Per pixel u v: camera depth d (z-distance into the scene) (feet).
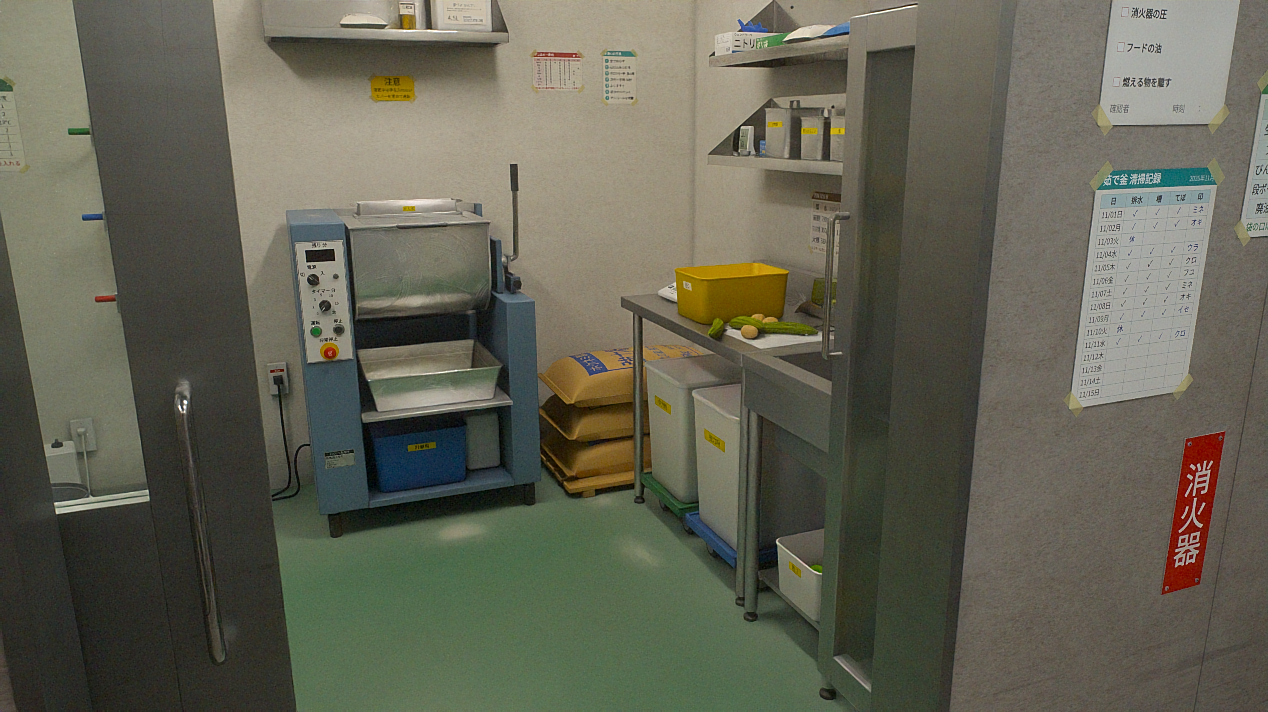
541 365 12.806
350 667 7.875
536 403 10.846
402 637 8.332
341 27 10.171
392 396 10.163
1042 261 3.489
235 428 2.941
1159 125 3.555
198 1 2.625
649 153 12.679
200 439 2.908
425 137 11.482
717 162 10.470
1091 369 3.722
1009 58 3.173
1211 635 4.493
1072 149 3.414
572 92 12.063
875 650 4.196
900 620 3.994
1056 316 3.585
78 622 2.897
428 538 10.334
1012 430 3.639
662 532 10.441
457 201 11.214
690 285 9.242
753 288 9.205
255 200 10.905
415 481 10.674
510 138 11.893
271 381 11.373
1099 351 3.715
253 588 3.085
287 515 10.976
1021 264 3.452
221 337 2.860
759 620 8.572
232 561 3.037
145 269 2.734
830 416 6.538
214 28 2.657
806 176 10.306
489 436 11.211
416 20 11.107
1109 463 3.907
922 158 3.554
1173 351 3.887
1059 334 3.614
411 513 11.006
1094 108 3.408
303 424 11.741
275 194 10.974
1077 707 4.220
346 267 9.650
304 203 11.122
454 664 7.907
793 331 8.634
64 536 2.822
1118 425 3.872
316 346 9.708
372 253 10.087
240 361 2.898
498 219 12.084
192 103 2.679
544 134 12.052
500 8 11.462
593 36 11.995
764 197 11.227
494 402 10.530
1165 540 4.178
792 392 7.319
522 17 11.591
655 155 12.719
